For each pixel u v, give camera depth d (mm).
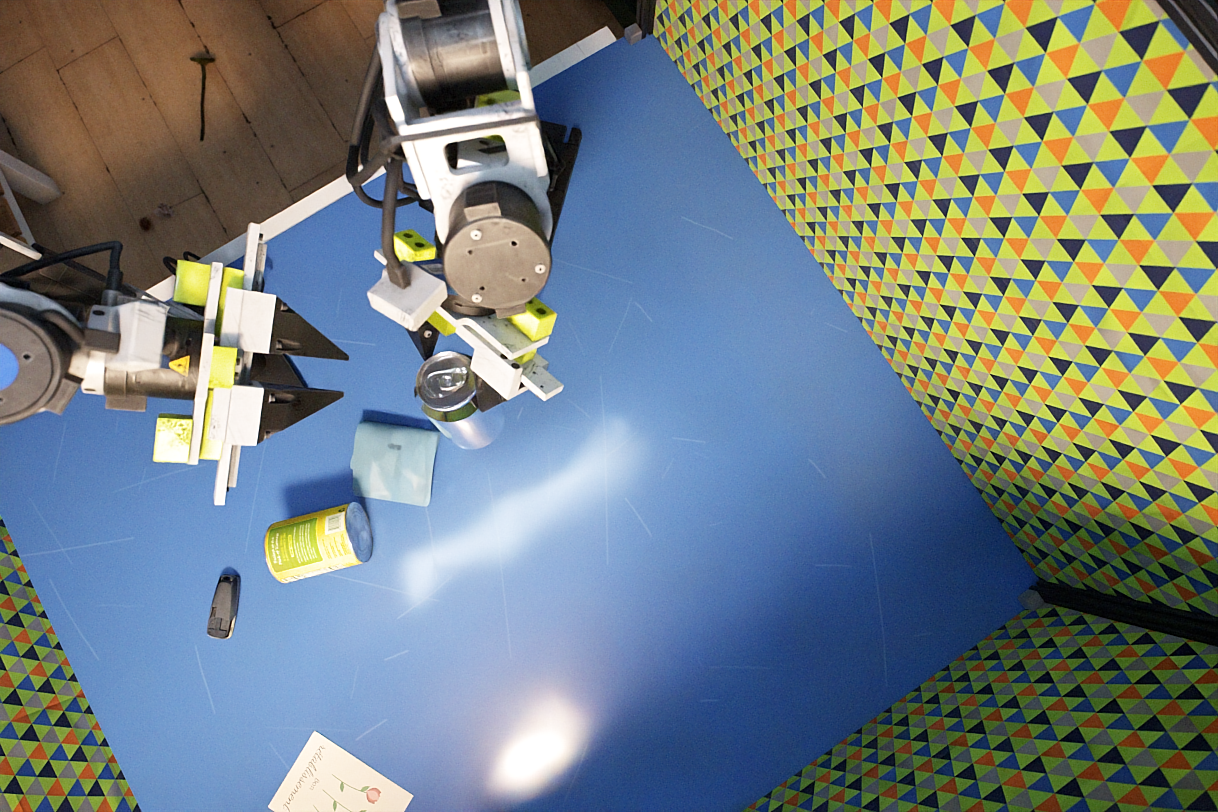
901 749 687
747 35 714
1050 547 737
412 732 771
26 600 778
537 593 797
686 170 885
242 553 804
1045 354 575
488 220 336
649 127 895
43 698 725
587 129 895
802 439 827
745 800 758
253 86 1678
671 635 789
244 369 451
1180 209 396
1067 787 513
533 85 909
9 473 820
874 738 735
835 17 576
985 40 454
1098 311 496
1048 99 436
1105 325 498
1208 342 427
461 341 847
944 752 642
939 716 700
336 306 855
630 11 1453
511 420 831
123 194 1631
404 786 761
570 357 844
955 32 473
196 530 809
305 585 798
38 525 810
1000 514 798
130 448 825
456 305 462
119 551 805
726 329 849
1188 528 532
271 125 1660
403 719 773
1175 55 350
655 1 854
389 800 757
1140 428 522
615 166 886
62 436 828
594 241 869
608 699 777
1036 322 563
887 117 589
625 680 780
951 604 794
